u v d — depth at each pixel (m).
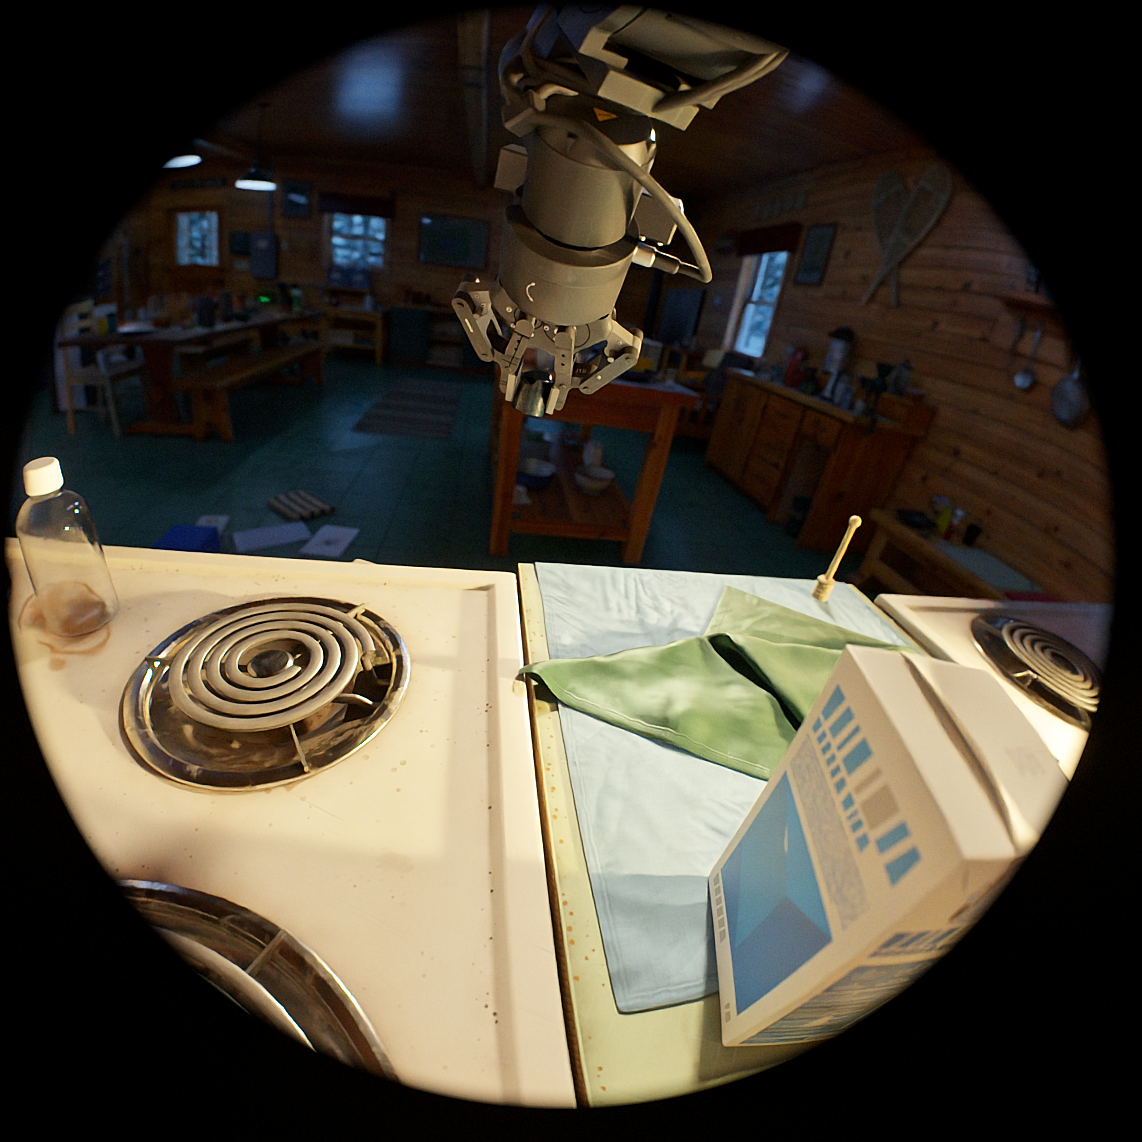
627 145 0.190
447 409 4.887
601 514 2.505
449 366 7.031
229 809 0.240
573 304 0.263
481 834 0.258
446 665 0.372
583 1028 0.186
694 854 0.270
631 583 0.538
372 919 0.209
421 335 6.696
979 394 2.349
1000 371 2.215
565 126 0.183
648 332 6.516
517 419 2.070
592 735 0.340
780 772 0.207
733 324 5.152
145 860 0.202
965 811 0.114
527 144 0.223
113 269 5.198
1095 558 1.705
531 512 2.389
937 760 0.131
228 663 0.315
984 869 0.099
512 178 0.291
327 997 0.171
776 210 4.254
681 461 4.506
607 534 2.423
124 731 0.264
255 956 0.186
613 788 0.304
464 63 2.457
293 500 2.518
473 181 6.186
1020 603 0.635
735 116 3.032
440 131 4.421
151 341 2.492
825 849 0.159
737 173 4.336
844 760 0.162
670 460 4.476
